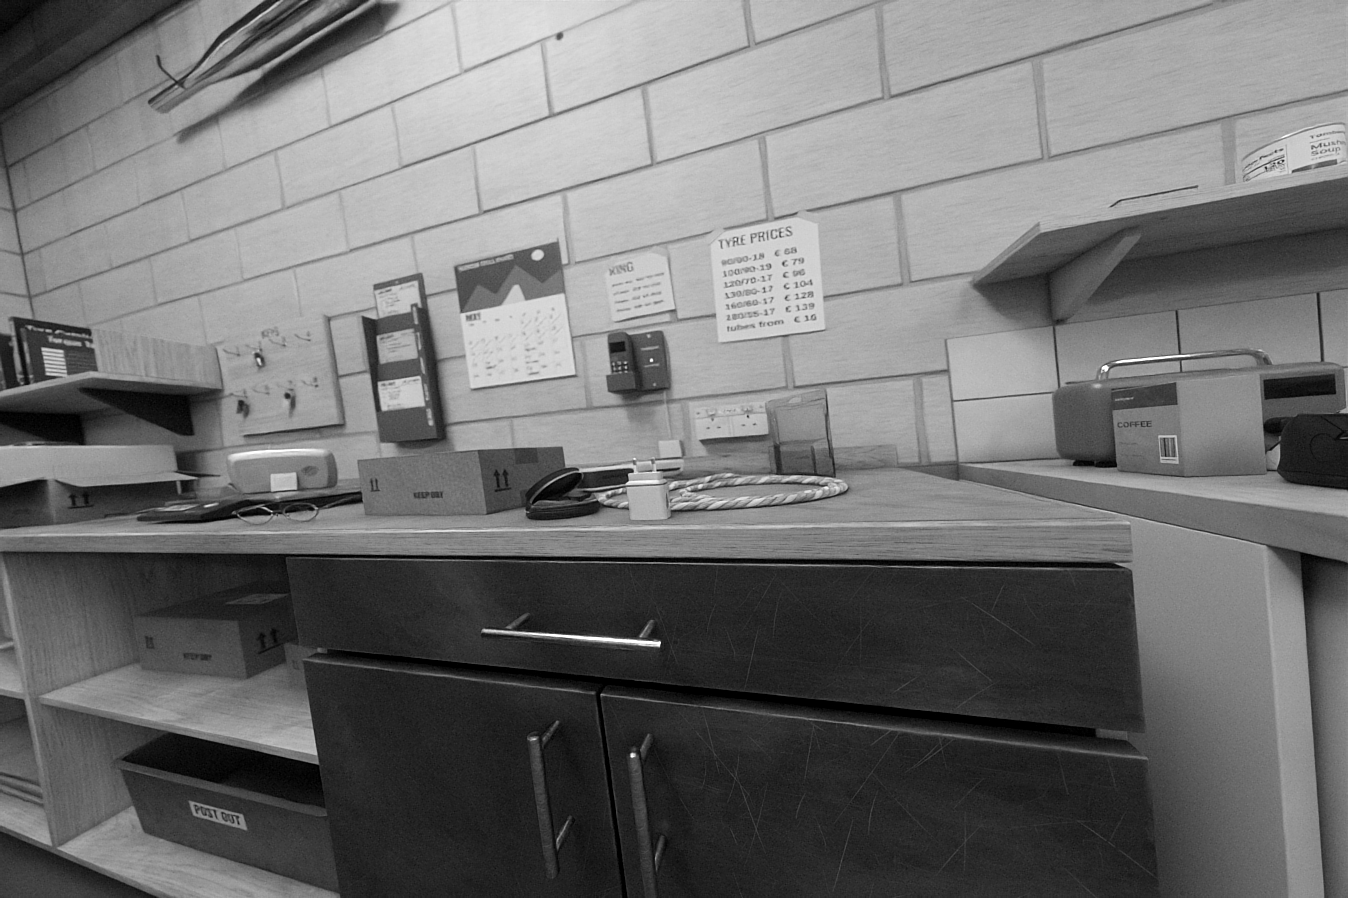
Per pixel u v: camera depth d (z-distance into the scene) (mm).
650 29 862
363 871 494
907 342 768
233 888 664
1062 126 681
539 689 402
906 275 764
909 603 302
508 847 427
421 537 431
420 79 1035
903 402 777
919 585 299
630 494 395
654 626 353
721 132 837
